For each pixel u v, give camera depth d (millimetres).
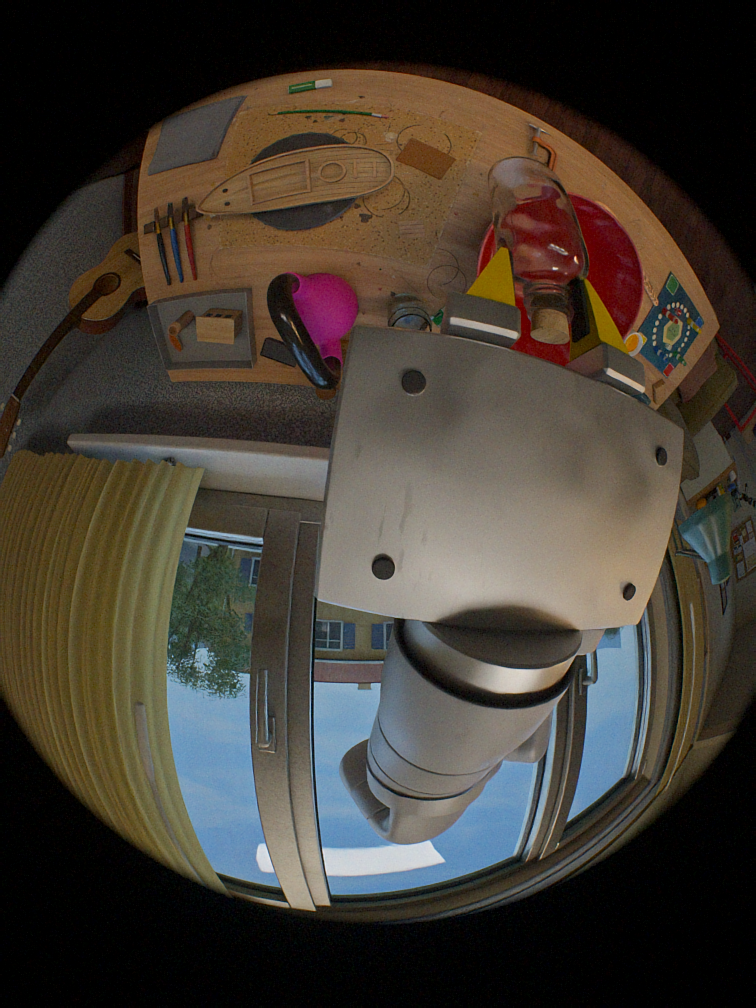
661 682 372
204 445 382
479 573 66
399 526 67
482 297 60
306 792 236
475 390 61
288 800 207
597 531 60
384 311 406
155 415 455
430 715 59
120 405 445
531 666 51
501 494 63
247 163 128
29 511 195
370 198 222
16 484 190
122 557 265
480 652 58
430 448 64
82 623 188
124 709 152
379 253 308
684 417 731
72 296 232
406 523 67
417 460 64
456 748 54
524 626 66
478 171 160
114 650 185
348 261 321
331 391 478
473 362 60
